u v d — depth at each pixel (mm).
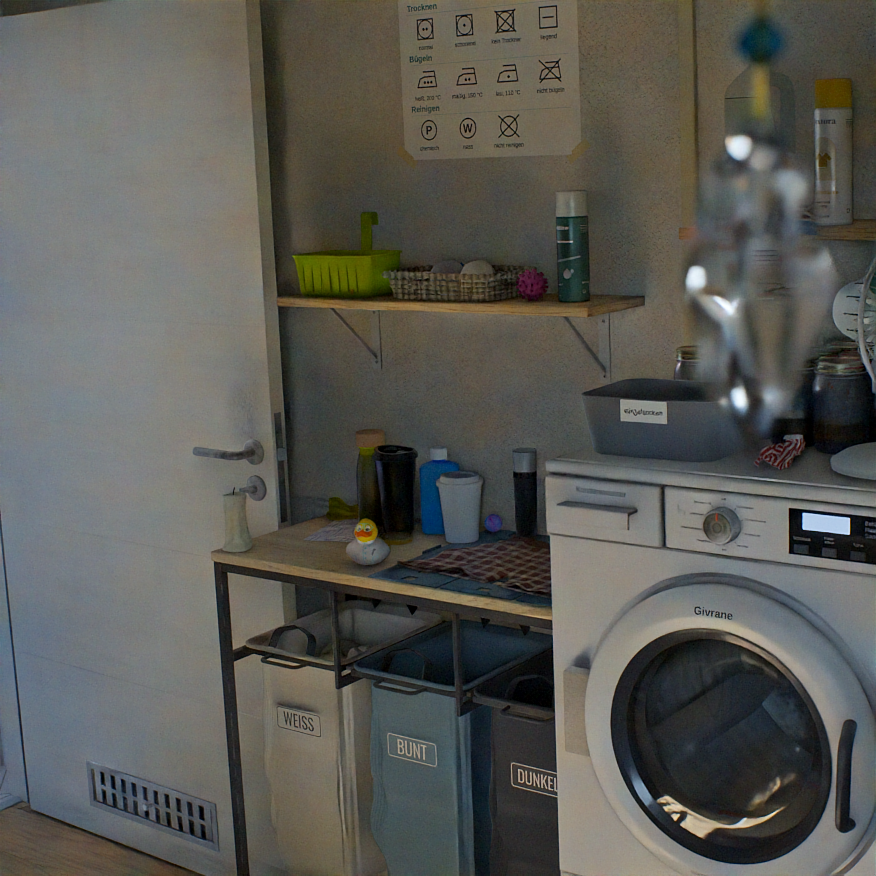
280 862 3510
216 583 3135
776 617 2111
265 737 3194
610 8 2862
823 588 2102
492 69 3038
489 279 2911
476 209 3119
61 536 3820
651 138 2858
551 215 3016
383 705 2988
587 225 2838
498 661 3179
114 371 3586
